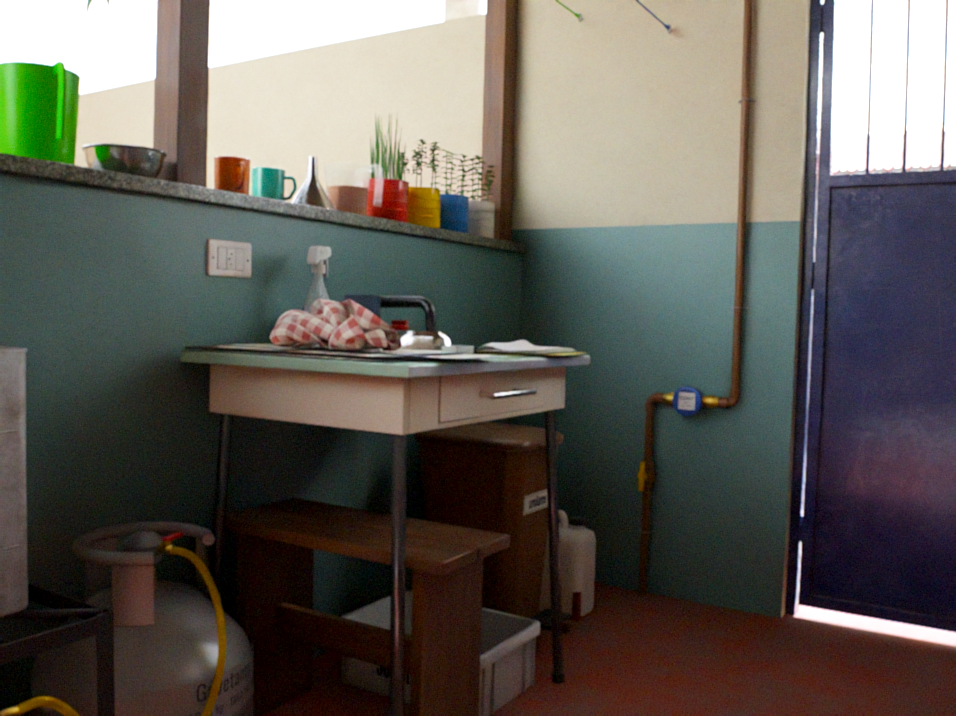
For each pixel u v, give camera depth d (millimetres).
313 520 1754
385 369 1431
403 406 1465
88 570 1457
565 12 2804
